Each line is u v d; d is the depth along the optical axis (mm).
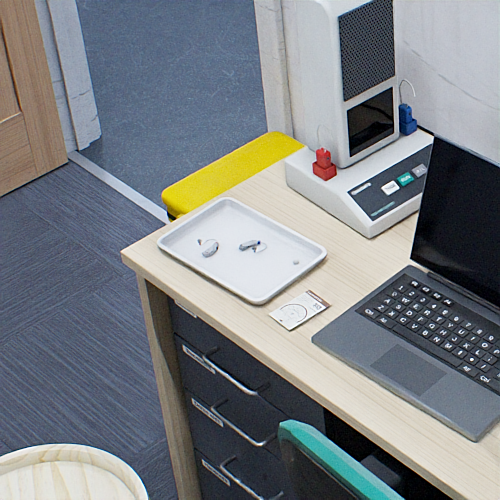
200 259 2315
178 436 2613
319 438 1658
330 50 2264
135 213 3629
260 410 2364
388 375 2083
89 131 3859
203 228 2379
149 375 3162
